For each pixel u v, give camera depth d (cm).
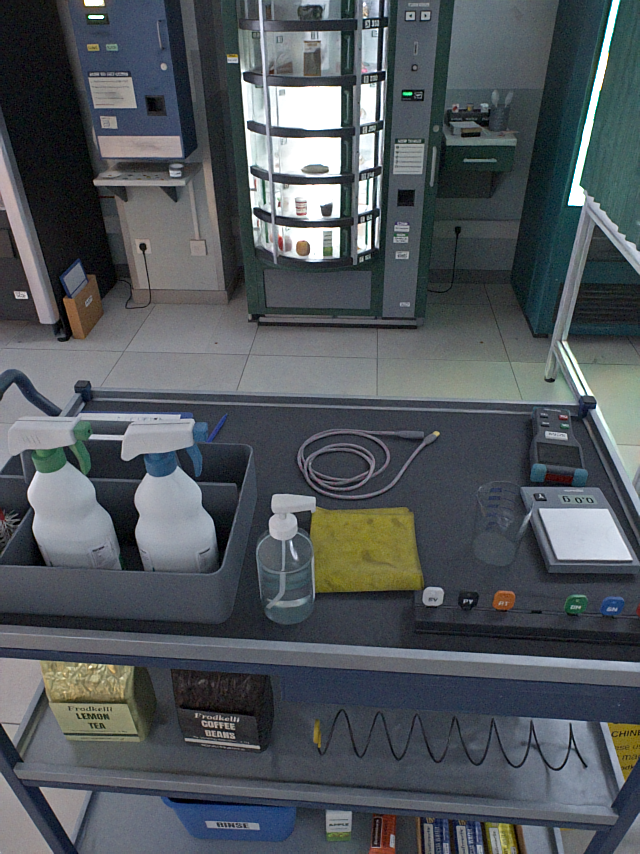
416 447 106.1
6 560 75.9
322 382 299.0
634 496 92.7
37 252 302.1
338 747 100.9
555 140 296.7
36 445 68.9
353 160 271.5
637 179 192.6
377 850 119.7
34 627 75.6
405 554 85.3
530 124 336.0
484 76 324.5
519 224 363.0
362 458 103.9
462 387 293.5
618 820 90.7
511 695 79.4
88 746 101.7
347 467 102.1
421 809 93.7
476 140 303.4
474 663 71.2
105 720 96.9
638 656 73.3
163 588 74.0
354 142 266.8
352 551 85.8
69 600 76.6
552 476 96.8
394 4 246.7
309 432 110.0
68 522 74.1
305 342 331.4
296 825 125.7
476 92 329.1
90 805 128.7
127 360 318.9
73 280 334.8
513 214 364.3
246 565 85.5
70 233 334.7
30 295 313.2
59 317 325.9
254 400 117.4
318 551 85.7
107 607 76.9
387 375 303.2
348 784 96.3
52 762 99.7
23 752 101.0
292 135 262.2
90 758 100.1
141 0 262.7
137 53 274.4
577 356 315.2
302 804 95.9
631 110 200.4
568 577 83.0
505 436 108.2
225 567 73.9
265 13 242.5
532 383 295.4
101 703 94.8
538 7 305.5
